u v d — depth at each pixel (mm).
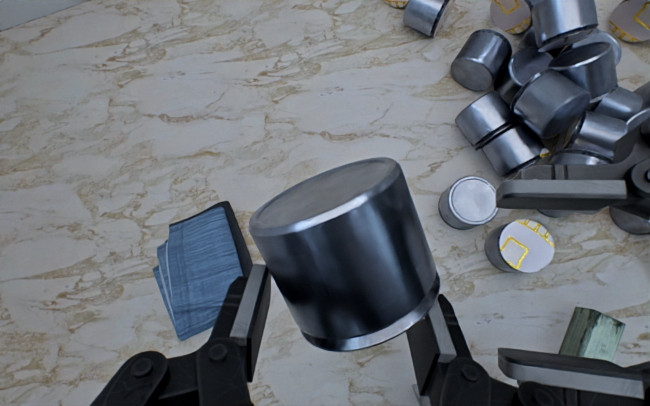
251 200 480
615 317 424
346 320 112
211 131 503
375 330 113
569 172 128
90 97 526
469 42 451
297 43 521
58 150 513
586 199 123
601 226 444
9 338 466
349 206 102
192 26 538
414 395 422
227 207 470
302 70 512
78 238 486
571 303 430
